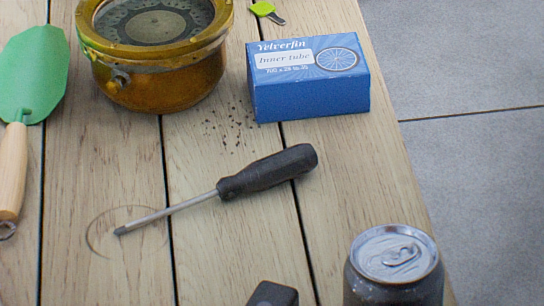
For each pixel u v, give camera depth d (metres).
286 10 1.425
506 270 2.230
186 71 1.234
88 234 1.133
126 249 1.114
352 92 1.245
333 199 1.155
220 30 1.230
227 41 1.379
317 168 1.193
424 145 2.539
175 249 1.111
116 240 1.125
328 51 1.270
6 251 1.118
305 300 1.050
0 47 1.393
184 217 1.145
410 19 2.924
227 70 1.334
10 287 1.080
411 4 2.977
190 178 1.191
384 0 2.998
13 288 1.079
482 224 2.335
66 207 1.165
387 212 1.136
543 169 2.455
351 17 1.406
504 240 2.295
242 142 1.232
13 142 1.192
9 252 1.117
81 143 1.244
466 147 2.526
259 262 1.091
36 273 1.094
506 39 2.835
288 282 1.069
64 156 1.228
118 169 1.208
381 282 0.822
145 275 1.086
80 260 1.105
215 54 1.254
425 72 2.747
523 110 2.615
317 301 1.067
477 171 2.462
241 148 1.224
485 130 2.568
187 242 1.117
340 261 1.087
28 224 1.147
